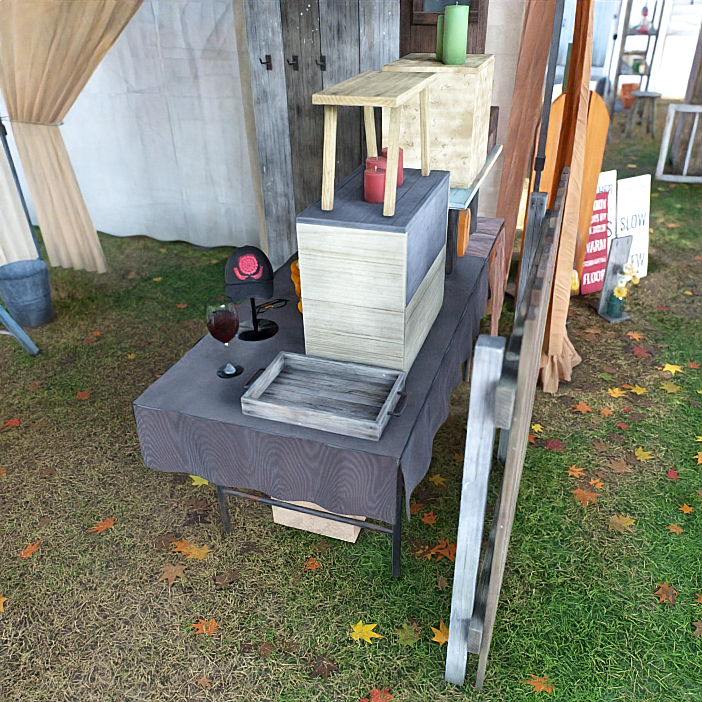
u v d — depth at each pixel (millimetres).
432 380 1714
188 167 4156
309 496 1607
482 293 2413
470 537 1403
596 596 1922
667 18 8432
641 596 1915
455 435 2590
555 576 1974
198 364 1815
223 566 2055
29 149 3676
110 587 1998
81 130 4304
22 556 2110
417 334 1782
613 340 3214
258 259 1792
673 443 2519
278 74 2822
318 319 1685
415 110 2028
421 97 1668
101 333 3411
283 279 2300
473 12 2430
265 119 2950
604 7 11148
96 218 4651
